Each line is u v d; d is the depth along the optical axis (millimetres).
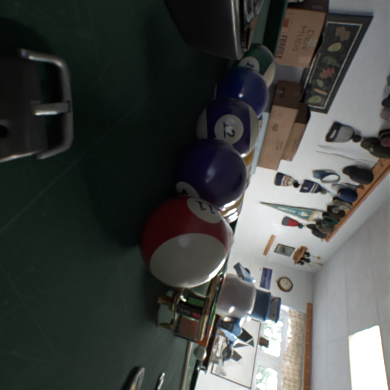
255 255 4665
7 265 71
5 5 56
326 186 2894
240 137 203
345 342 2907
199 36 127
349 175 2595
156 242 136
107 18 86
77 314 113
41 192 77
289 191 3142
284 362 3776
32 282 82
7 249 70
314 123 2362
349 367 2712
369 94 2031
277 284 4392
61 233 90
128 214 139
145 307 215
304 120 2035
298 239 3859
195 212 141
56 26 68
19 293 78
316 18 1470
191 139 227
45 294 90
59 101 73
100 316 136
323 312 3704
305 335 3911
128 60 103
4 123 57
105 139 102
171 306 249
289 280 4388
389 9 1636
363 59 1868
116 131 108
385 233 2654
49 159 76
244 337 3896
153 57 123
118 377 192
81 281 110
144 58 115
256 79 235
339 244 3637
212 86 255
